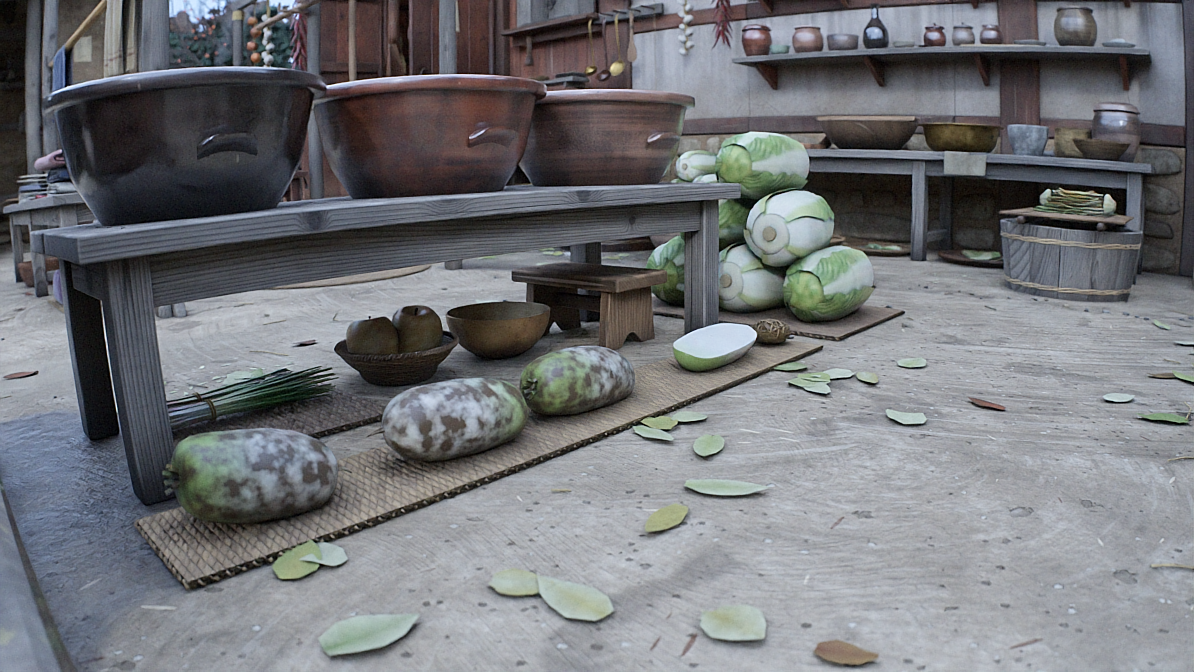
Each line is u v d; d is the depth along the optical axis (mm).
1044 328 1735
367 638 581
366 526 791
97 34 5419
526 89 1177
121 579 645
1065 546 695
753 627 597
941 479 888
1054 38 2927
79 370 1003
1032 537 722
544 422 1111
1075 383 1264
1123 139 2586
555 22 4644
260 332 1824
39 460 935
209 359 1549
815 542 752
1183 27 2528
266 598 640
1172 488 797
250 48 4002
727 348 1385
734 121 4102
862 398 1225
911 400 1206
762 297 1851
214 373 1432
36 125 5148
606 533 788
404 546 755
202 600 626
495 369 1447
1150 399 1148
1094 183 2515
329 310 2107
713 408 1195
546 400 1080
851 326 1735
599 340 1574
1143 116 2739
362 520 789
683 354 1353
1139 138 2596
